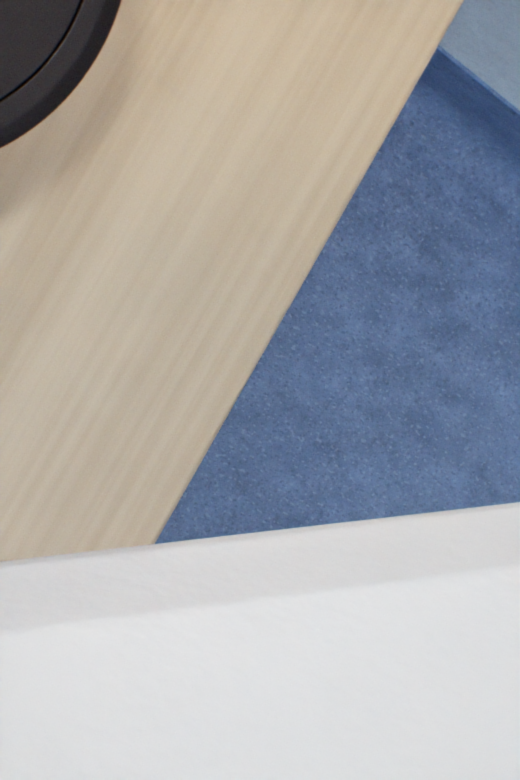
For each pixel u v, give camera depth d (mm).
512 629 56
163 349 265
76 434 261
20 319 252
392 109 275
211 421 273
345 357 1210
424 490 1277
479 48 1019
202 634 54
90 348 259
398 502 1268
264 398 1185
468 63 1063
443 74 1108
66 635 54
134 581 57
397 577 58
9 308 250
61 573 58
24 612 55
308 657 54
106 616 55
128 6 247
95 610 55
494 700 53
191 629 55
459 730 51
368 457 1243
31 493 260
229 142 261
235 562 59
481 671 54
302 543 61
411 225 1209
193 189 260
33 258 250
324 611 56
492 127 1171
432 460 1273
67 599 56
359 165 274
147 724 50
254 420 1185
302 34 263
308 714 51
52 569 58
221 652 54
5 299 250
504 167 1225
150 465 269
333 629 55
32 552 263
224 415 274
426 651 55
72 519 265
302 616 56
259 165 265
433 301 1236
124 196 255
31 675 52
